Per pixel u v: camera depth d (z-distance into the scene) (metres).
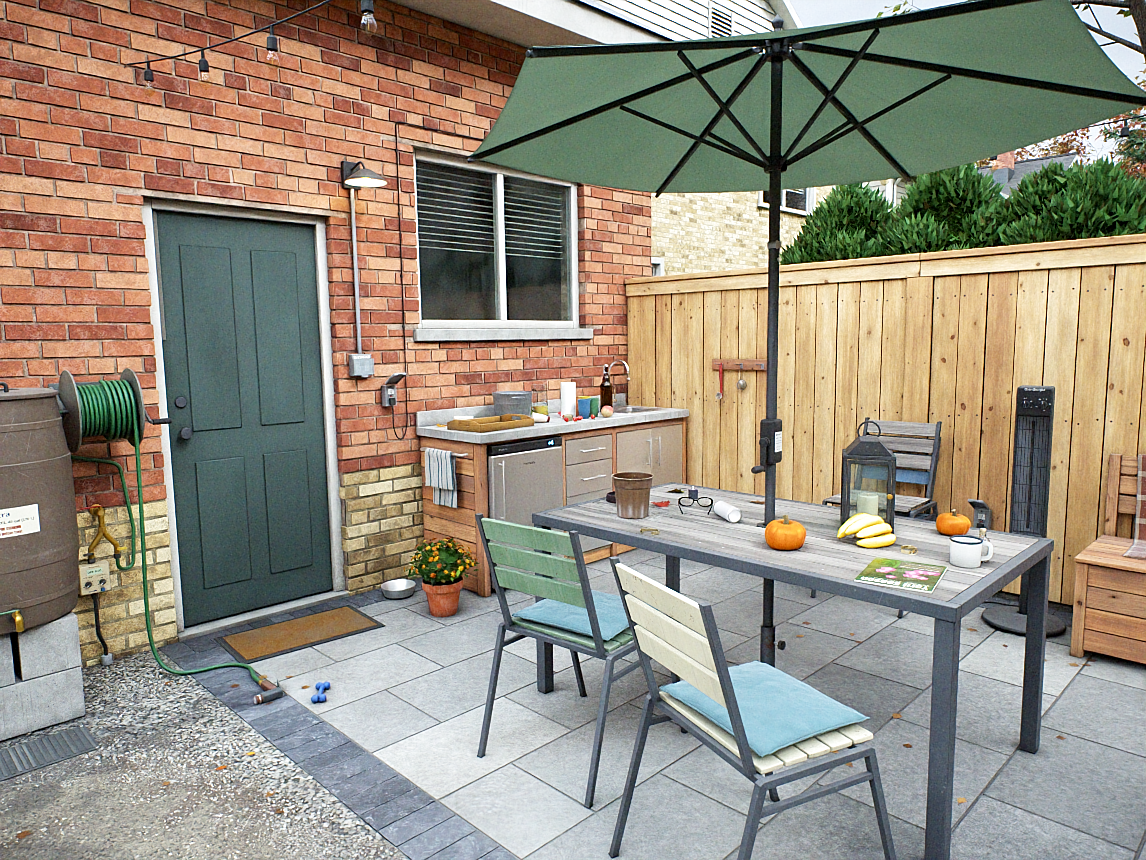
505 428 4.377
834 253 5.584
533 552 2.433
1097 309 3.732
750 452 5.194
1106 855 2.111
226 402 3.891
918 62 2.506
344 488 4.300
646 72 2.450
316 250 4.159
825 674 3.264
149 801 2.426
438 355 4.672
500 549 2.524
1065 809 2.317
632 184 3.527
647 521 2.901
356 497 4.358
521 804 2.383
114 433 3.275
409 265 4.485
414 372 4.562
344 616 4.011
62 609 2.932
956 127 2.838
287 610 4.113
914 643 3.577
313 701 3.059
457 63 4.614
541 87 2.191
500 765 2.602
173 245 3.669
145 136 3.471
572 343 5.466
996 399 4.087
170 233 3.656
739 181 3.538
